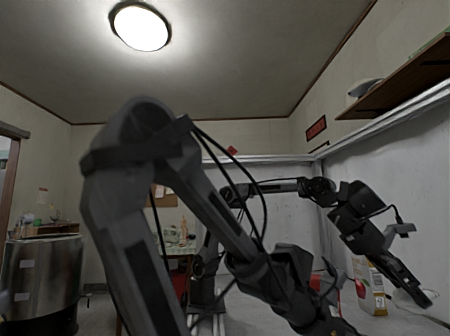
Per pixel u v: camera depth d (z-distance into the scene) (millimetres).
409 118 690
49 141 3029
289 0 1542
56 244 1834
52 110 3047
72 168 3369
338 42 1952
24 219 2087
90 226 183
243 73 2354
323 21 1726
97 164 168
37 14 1586
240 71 2319
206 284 711
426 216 671
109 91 2618
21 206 2564
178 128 207
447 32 827
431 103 591
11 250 1745
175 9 1582
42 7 1534
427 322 632
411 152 711
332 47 2011
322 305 334
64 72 2242
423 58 951
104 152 169
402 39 1343
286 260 345
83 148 3432
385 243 445
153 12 1579
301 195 534
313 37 1885
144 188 189
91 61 2093
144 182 187
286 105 3123
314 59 2167
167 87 2573
